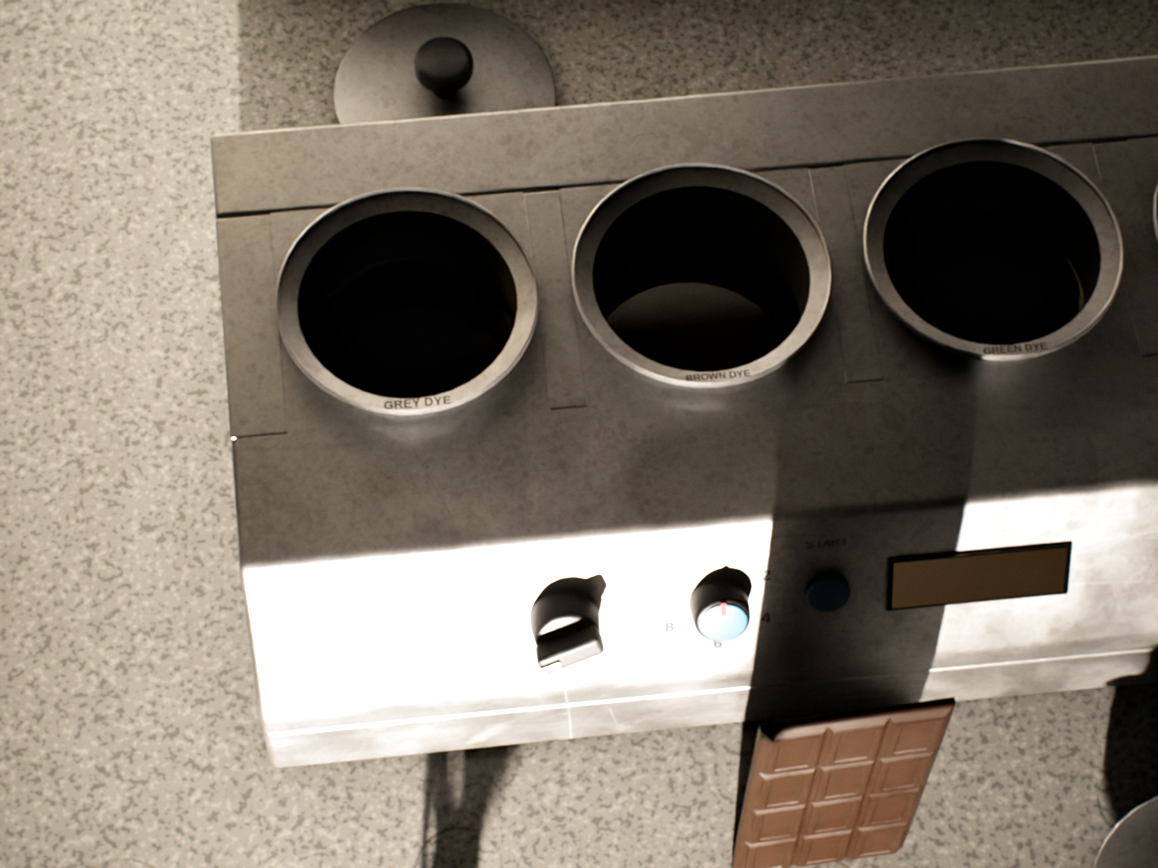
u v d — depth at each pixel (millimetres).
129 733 1229
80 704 1235
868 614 1162
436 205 1181
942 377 1158
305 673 1148
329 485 1130
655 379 1155
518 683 1164
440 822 1213
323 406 1146
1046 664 1206
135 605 1256
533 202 1192
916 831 1216
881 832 1179
